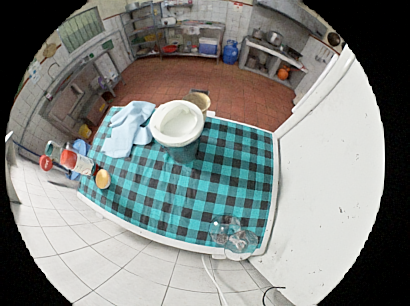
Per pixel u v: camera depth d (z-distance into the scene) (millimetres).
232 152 372
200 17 1158
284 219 269
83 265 108
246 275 261
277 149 379
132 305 71
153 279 199
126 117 392
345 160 96
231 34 1456
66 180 678
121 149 373
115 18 677
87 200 314
